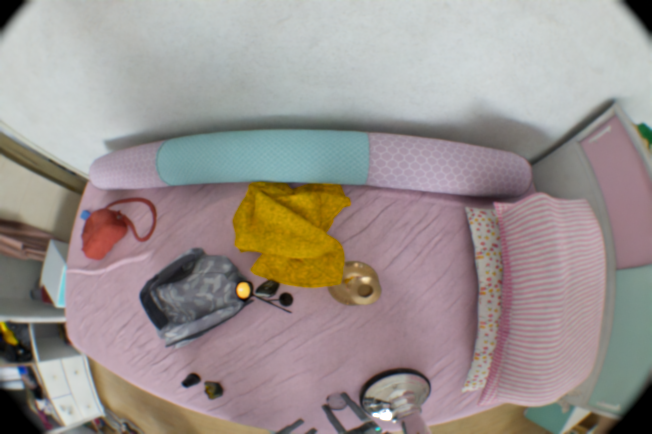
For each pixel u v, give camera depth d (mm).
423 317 433
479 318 376
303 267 480
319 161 452
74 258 489
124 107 391
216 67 333
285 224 471
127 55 237
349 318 442
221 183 573
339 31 265
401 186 490
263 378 385
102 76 262
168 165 460
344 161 450
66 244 825
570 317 191
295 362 404
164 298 426
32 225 649
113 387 645
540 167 525
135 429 459
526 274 260
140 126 487
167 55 274
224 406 341
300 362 404
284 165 461
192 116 481
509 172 418
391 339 418
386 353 405
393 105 448
